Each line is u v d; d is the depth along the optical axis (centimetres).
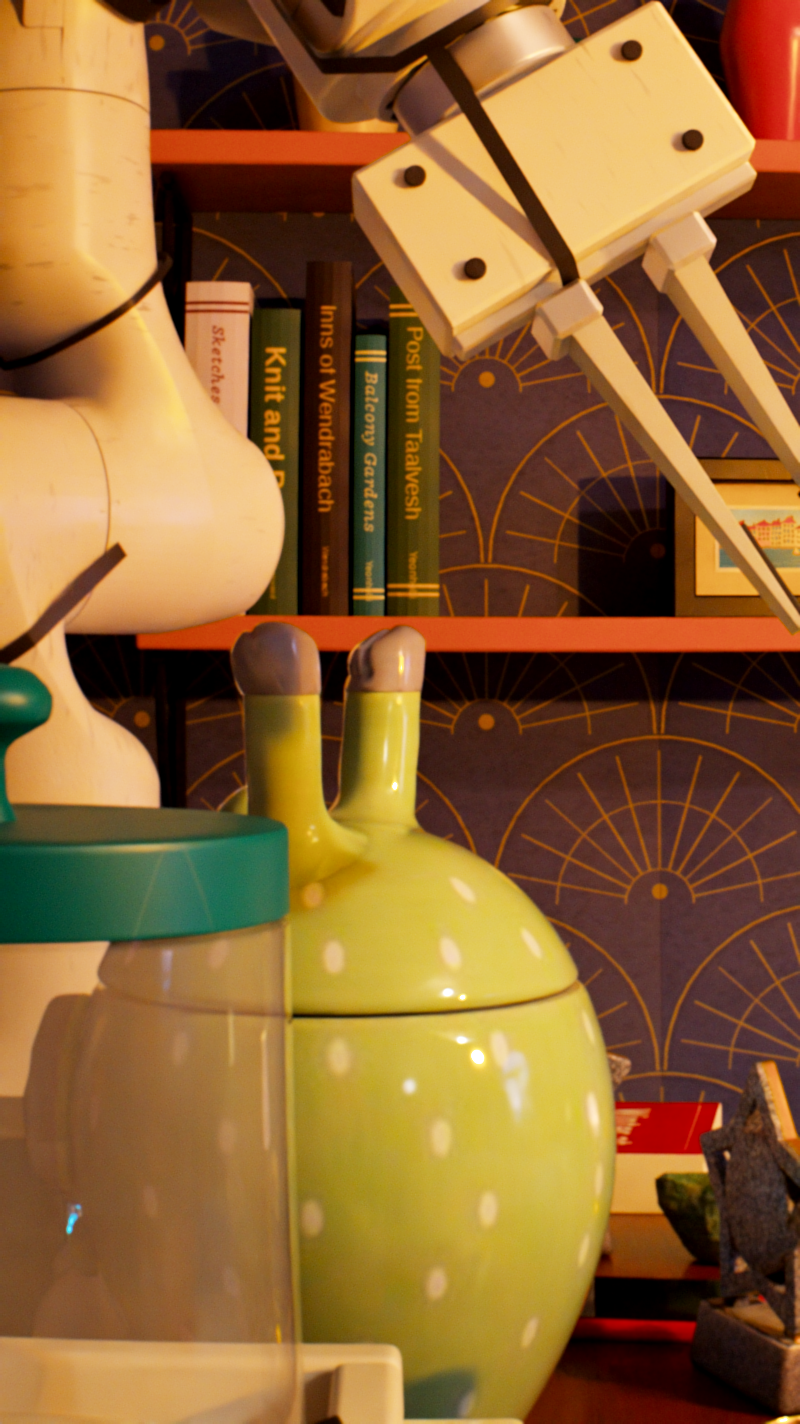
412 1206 68.2
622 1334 91.2
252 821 55.5
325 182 179.0
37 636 107.0
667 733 191.3
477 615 190.1
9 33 112.5
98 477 110.6
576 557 191.8
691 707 191.8
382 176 66.0
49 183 111.6
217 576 116.1
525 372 192.7
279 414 171.9
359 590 171.6
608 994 188.5
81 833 50.5
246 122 191.4
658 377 194.2
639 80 67.7
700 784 191.3
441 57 66.1
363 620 169.3
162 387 114.3
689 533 183.0
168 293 176.4
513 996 72.1
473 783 188.7
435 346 174.8
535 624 171.0
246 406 171.7
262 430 171.7
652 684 191.6
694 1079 188.7
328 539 171.4
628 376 66.6
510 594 190.7
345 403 172.8
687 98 67.8
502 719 189.6
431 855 74.8
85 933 47.8
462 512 190.8
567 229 66.4
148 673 185.8
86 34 113.7
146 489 112.5
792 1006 190.5
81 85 113.2
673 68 68.0
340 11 63.4
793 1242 83.3
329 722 187.5
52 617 107.7
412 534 172.9
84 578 109.2
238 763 186.1
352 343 178.8
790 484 186.9
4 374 186.5
